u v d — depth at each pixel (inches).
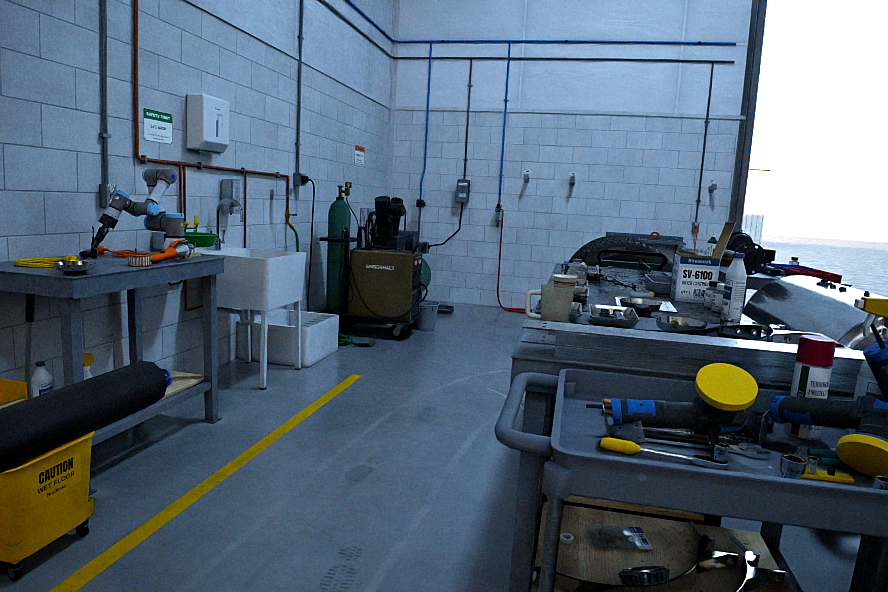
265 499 95.05
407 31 285.02
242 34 162.65
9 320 101.05
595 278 115.80
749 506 31.91
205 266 116.18
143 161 129.35
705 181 264.92
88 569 73.84
